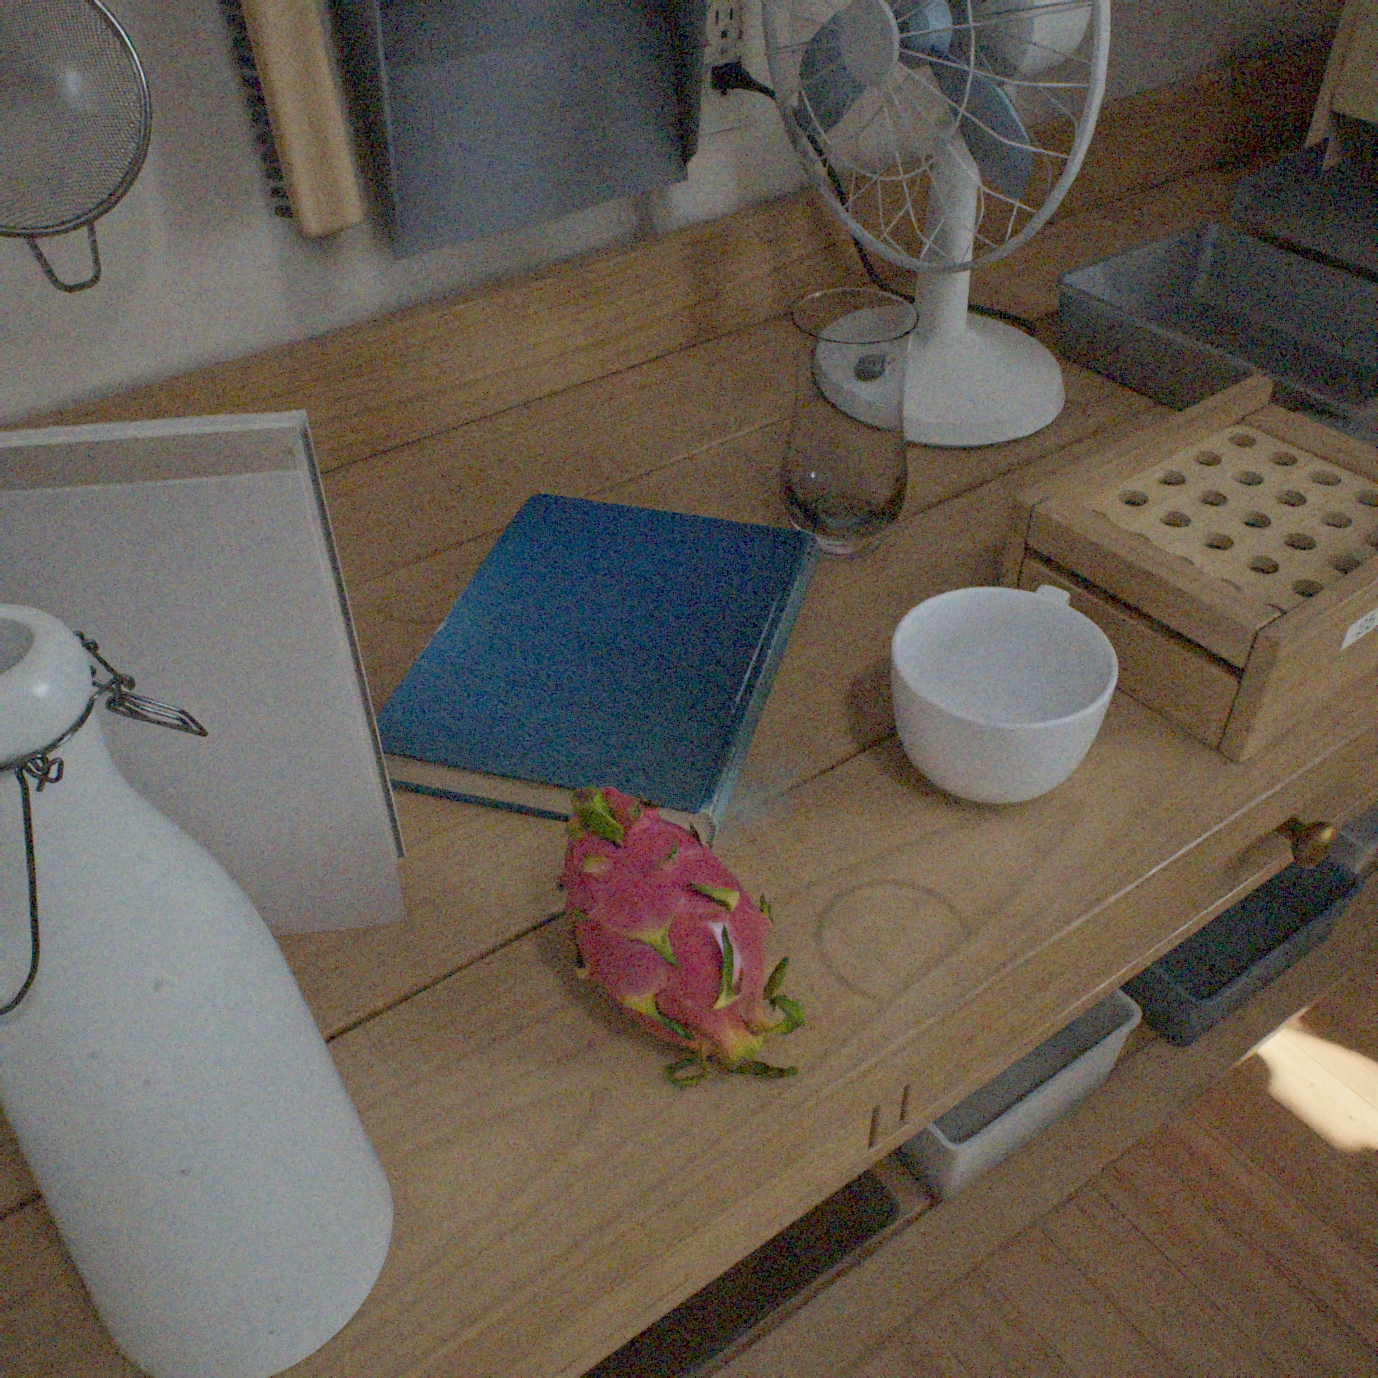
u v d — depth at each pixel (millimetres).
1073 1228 1431
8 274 769
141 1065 363
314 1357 467
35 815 326
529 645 724
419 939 606
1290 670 655
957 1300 1375
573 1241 497
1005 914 611
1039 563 741
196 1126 382
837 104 869
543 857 643
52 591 477
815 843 646
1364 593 664
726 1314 1107
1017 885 624
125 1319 436
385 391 906
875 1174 1203
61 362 812
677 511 870
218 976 374
